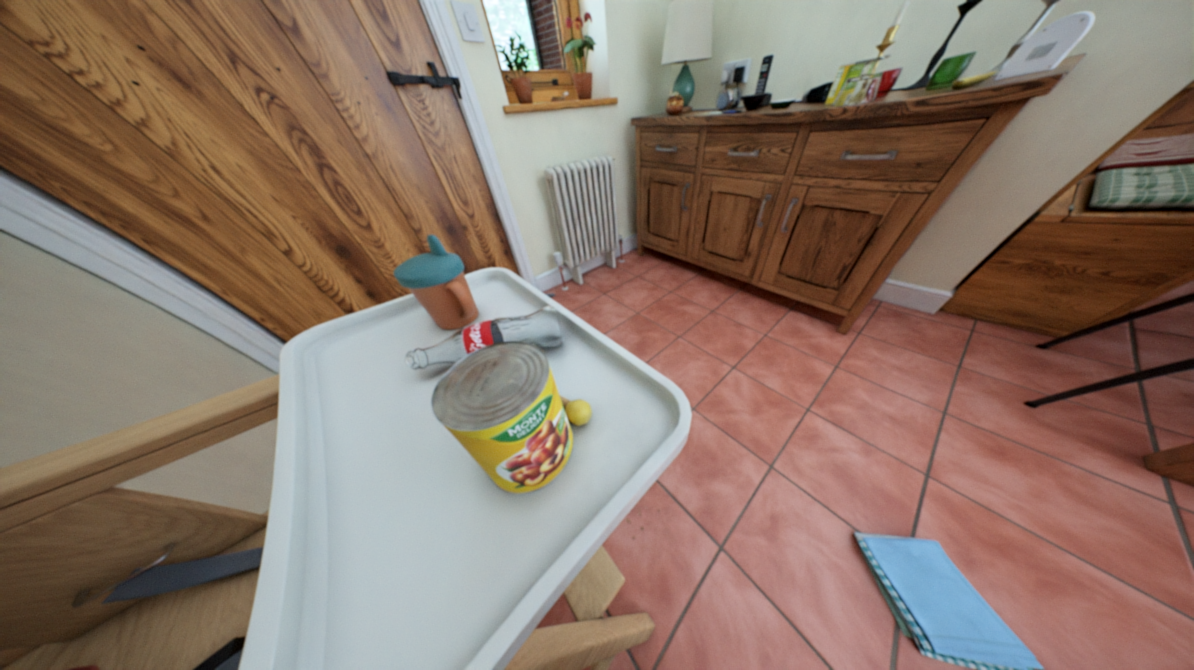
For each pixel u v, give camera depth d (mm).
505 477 200
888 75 1229
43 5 774
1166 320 1338
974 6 1016
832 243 1235
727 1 1487
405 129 1121
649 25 1604
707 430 1029
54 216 848
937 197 976
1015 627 682
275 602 174
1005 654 647
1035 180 1130
